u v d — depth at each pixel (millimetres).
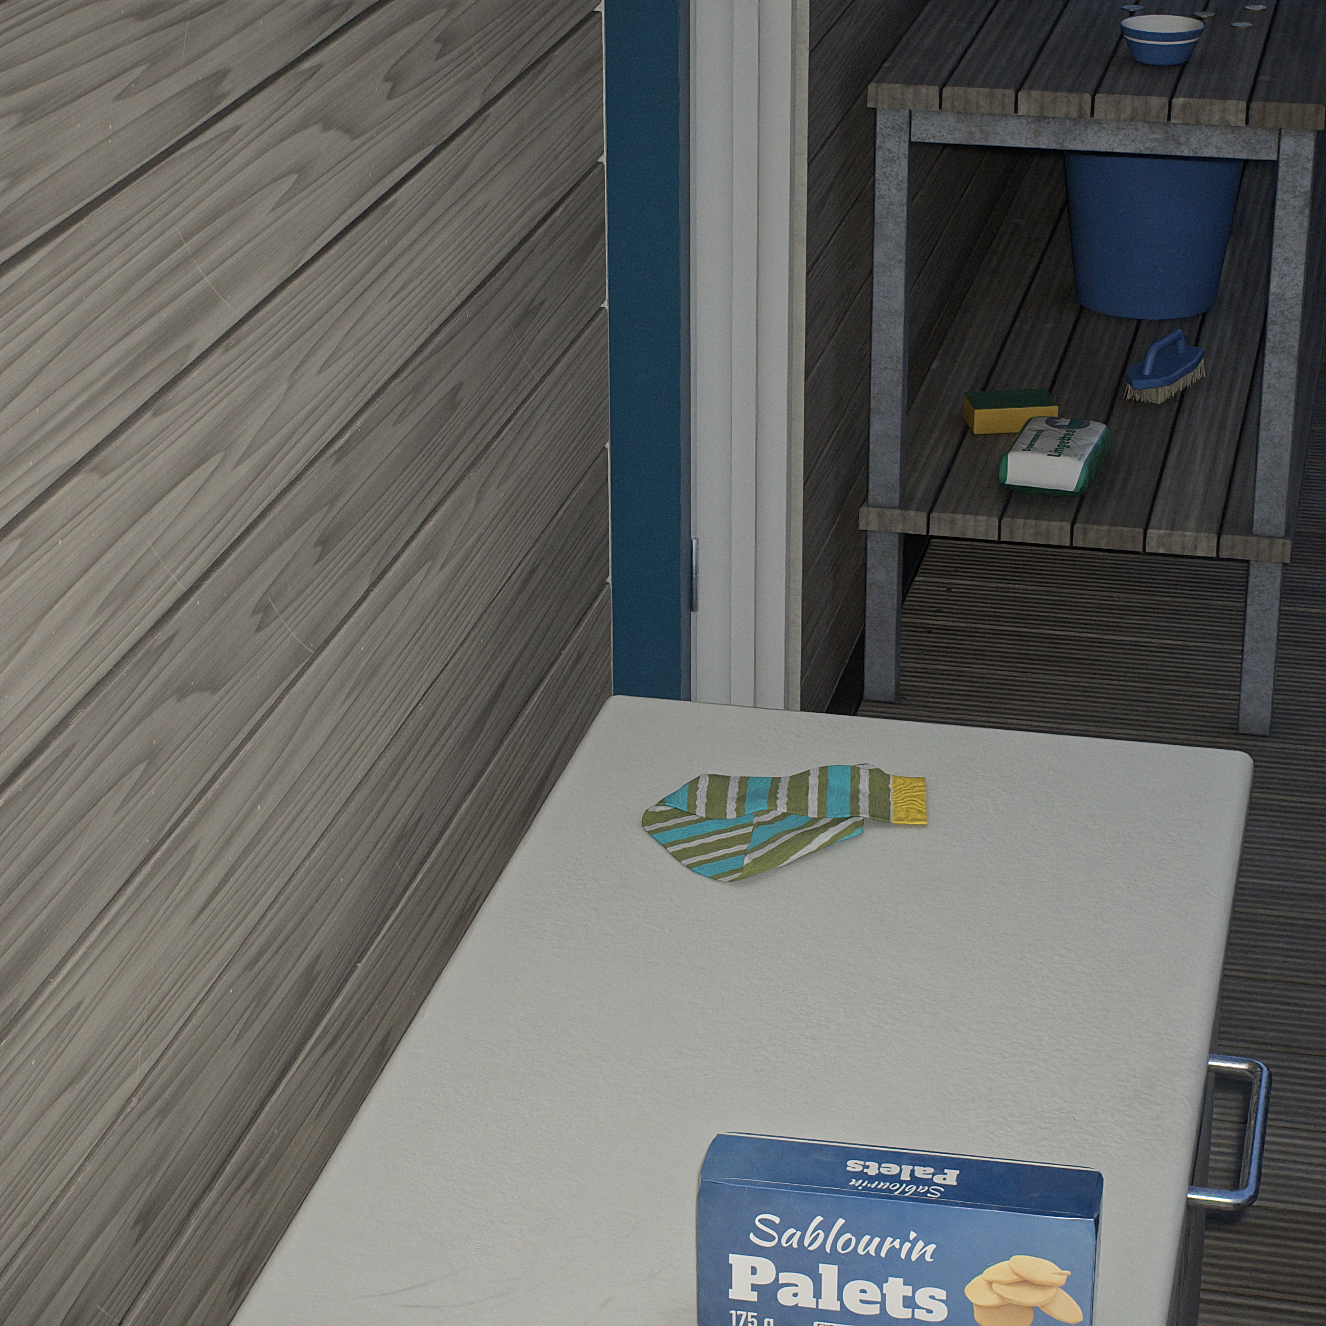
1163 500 4022
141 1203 1876
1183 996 2175
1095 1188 1762
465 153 2334
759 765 2502
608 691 2914
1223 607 4391
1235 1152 3152
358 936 2242
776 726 2566
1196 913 2281
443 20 2255
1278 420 3854
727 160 3632
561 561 2708
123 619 1772
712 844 2375
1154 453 4175
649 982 2194
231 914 1981
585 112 2659
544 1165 1988
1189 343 4583
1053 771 2490
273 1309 1853
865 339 4151
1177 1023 2142
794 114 3618
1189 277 4659
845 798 2431
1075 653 4251
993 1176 1772
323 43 2031
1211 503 4012
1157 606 4395
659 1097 2060
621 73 3578
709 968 2211
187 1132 1941
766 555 3807
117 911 1797
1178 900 2299
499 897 2306
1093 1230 1736
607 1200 1953
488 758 2536
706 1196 1772
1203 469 4121
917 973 2204
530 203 2517
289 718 2055
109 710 1763
